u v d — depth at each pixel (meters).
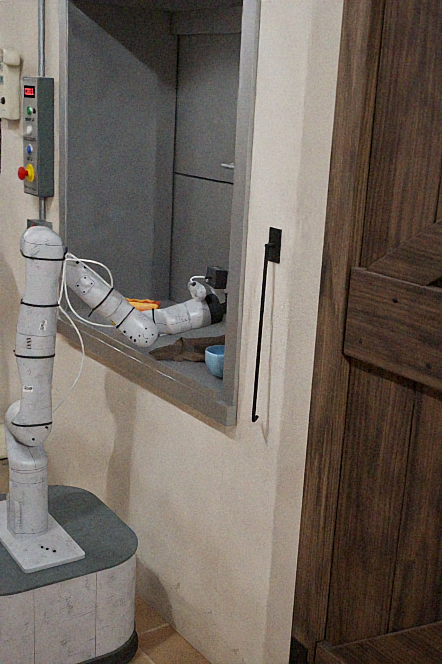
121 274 2.651
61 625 1.984
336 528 1.667
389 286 1.450
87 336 2.435
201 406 2.002
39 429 2.018
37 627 1.949
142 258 2.681
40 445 2.105
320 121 1.615
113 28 2.438
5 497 2.317
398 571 1.545
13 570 1.973
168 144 2.636
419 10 1.362
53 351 2.006
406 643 1.518
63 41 2.379
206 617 2.150
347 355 1.578
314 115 1.627
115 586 2.044
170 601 2.288
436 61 1.347
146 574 2.379
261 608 1.953
